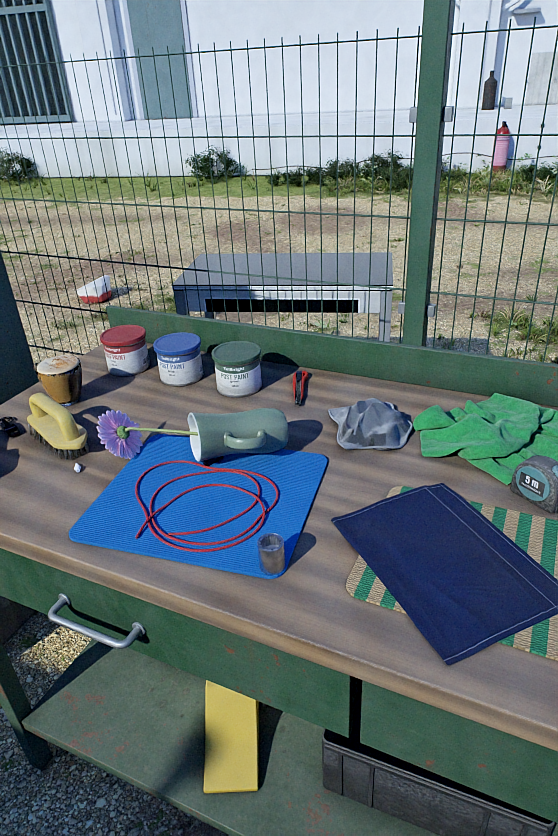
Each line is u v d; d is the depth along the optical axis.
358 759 1.062
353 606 0.711
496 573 0.735
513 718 0.588
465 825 1.042
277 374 1.249
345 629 0.683
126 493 0.917
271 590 0.739
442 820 1.064
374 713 0.708
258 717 1.292
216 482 0.929
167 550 0.804
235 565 0.773
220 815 1.146
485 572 0.738
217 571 0.772
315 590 0.735
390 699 0.681
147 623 0.833
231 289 2.135
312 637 0.676
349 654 0.654
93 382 1.262
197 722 1.311
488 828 1.019
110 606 0.854
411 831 1.105
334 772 1.128
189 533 0.827
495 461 0.932
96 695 1.381
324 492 0.901
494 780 0.673
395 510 0.847
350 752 1.070
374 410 1.012
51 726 1.321
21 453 1.039
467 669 0.630
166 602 0.758
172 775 1.215
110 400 1.189
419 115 1.425
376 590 0.725
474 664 0.635
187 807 1.163
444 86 1.382
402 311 1.709
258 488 0.904
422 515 0.835
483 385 1.116
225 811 1.151
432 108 1.406
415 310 1.671
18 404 1.195
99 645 1.501
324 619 0.697
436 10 1.309
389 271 2.160
